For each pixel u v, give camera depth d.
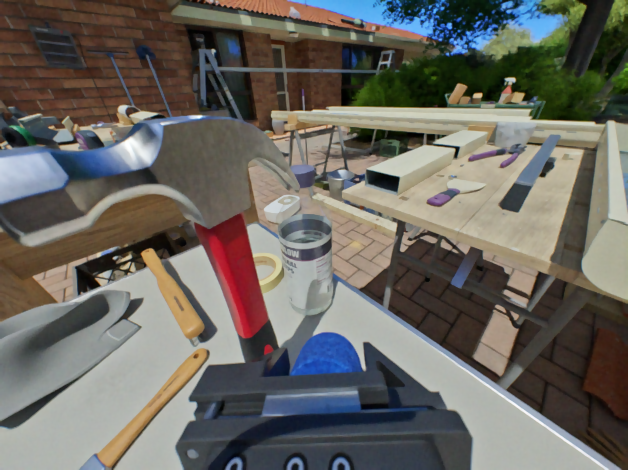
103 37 2.238
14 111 1.278
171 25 2.534
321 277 0.339
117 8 2.230
